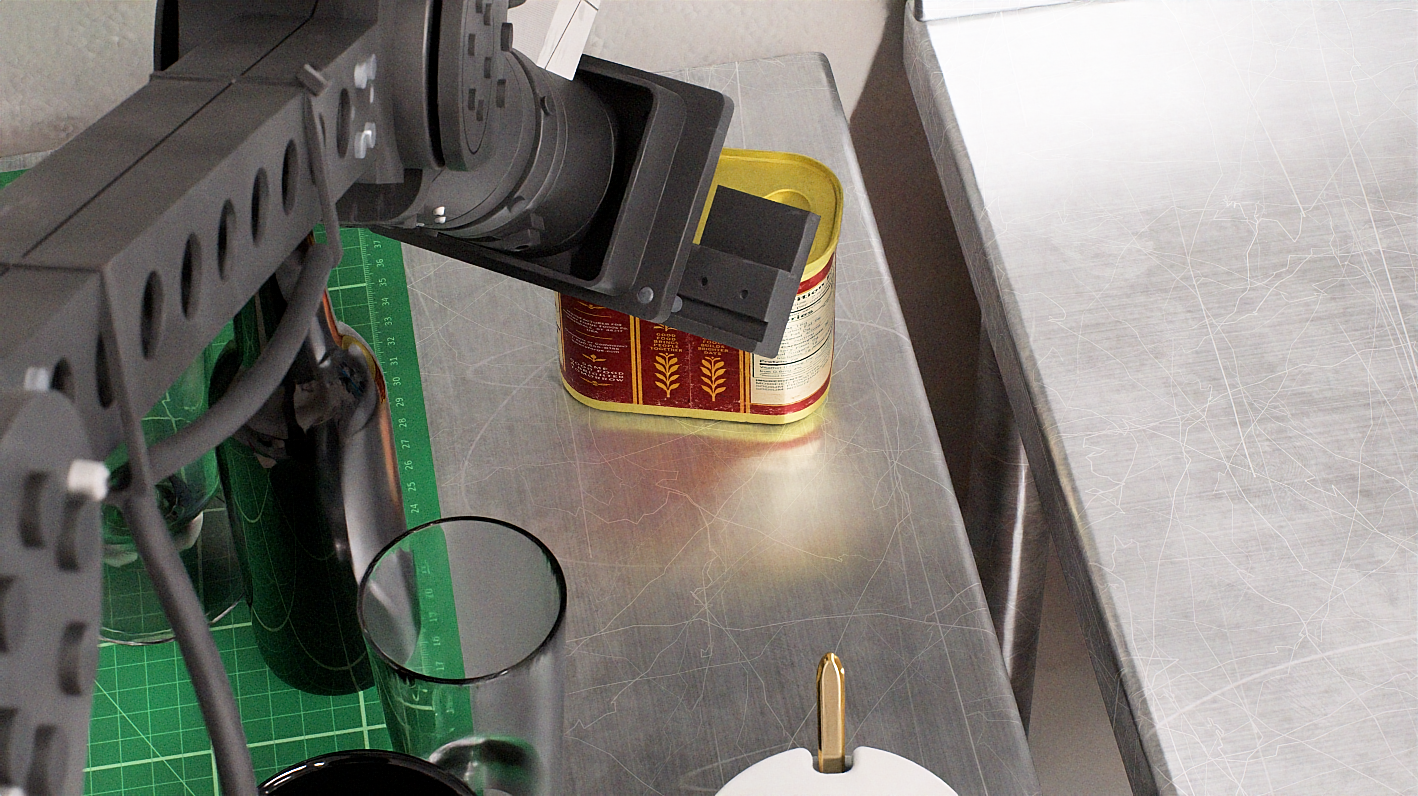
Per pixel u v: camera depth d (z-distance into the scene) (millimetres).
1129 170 1189
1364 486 1085
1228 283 1150
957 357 1444
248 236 600
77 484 401
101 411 503
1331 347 1128
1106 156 1195
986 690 1030
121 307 511
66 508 397
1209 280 1151
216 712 506
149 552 505
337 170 682
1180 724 1020
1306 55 1230
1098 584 1060
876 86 1304
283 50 680
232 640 1046
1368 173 1186
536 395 1119
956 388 1461
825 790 864
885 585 1060
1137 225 1170
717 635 1047
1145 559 1065
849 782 866
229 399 560
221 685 507
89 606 414
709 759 1014
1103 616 1054
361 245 1167
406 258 1165
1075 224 1171
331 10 718
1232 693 1028
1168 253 1160
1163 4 1251
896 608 1053
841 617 1051
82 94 1233
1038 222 1172
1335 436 1100
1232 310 1141
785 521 1079
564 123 880
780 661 1040
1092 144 1199
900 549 1070
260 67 661
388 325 1140
